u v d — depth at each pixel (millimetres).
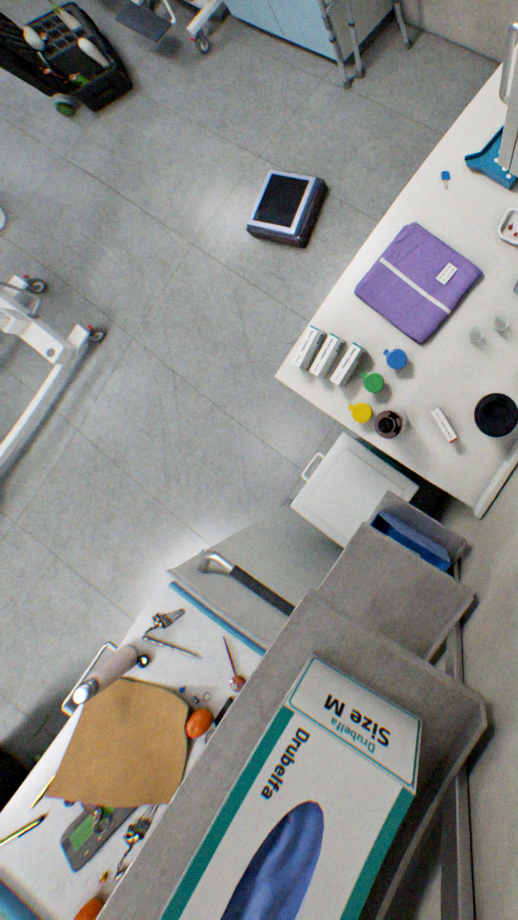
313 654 339
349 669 338
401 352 974
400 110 2101
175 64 2227
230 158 2109
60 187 2146
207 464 1890
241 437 1902
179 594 887
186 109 2175
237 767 329
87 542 1859
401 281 1025
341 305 1035
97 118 2200
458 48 2148
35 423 1956
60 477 1910
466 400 992
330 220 2028
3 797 1649
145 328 1998
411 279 1025
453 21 2008
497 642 424
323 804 262
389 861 308
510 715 309
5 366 2007
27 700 1770
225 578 1011
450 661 471
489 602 529
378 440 987
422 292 1019
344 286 1041
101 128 2189
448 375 1001
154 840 325
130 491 1886
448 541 826
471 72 2121
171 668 863
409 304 1017
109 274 2051
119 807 820
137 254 2058
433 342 1013
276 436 1896
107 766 829
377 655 339
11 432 1804
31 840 832
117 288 2037
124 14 2046
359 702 311
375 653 339
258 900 261
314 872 260
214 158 2115
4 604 1834
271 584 1109
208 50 2221
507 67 455
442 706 330
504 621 446
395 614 576
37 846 830
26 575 1849
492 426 852
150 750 835
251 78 2182
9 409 1973
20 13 2322
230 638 868
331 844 258
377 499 1336
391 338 1019
